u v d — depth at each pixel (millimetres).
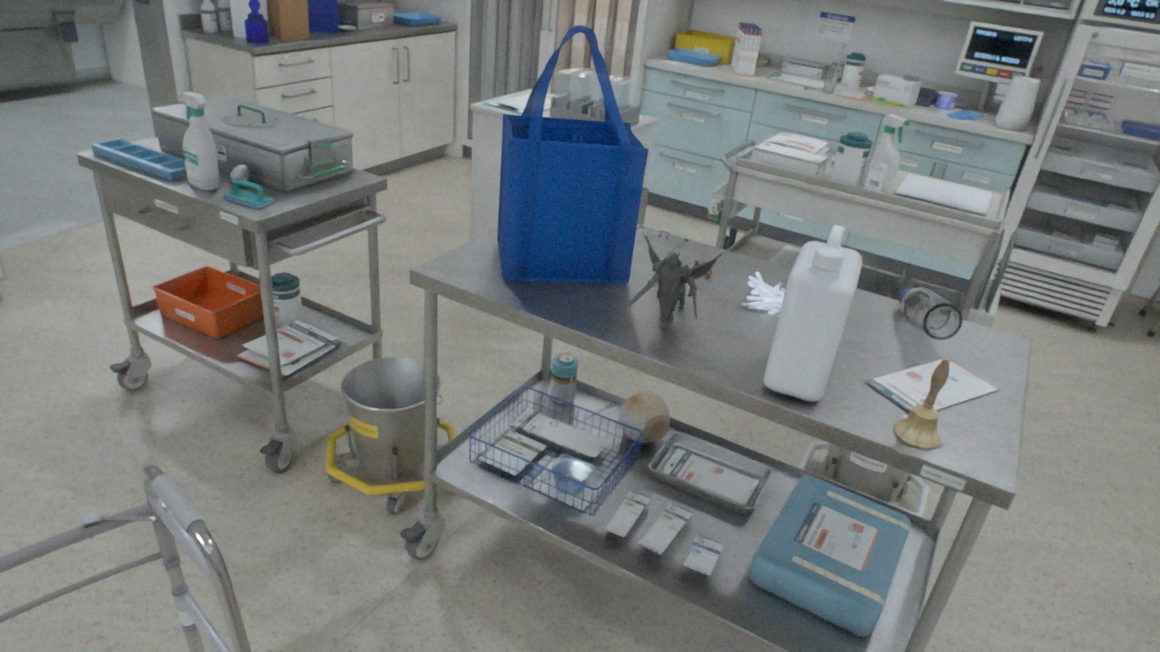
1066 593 2324
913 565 1946
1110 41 3401
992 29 3886
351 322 2758
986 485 1293
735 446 2281
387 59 4608
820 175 2738
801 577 1757
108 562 2080
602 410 2408
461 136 5389
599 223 1743
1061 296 3934
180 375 2862
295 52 4017
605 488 1998
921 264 4241
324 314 2803
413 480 2485
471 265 1839
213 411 2695
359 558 2179
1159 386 3521
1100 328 4010
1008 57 3897
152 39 3940
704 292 1833
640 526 1974
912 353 1666
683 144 4672
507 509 1982
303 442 2596
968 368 1632
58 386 2733
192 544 1319
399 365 2468
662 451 2209
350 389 2376
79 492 2295
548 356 2487
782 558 1801
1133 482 2852
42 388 2714
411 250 4029
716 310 1756
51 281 3381
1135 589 2366
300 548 2190
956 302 2892
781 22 4695
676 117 4629
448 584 2129
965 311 2562
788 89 4218
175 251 3755
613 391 3050
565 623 2052
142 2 3857
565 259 1776
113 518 1369
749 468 2203
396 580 2123
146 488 1376
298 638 1932
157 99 4107
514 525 2352
